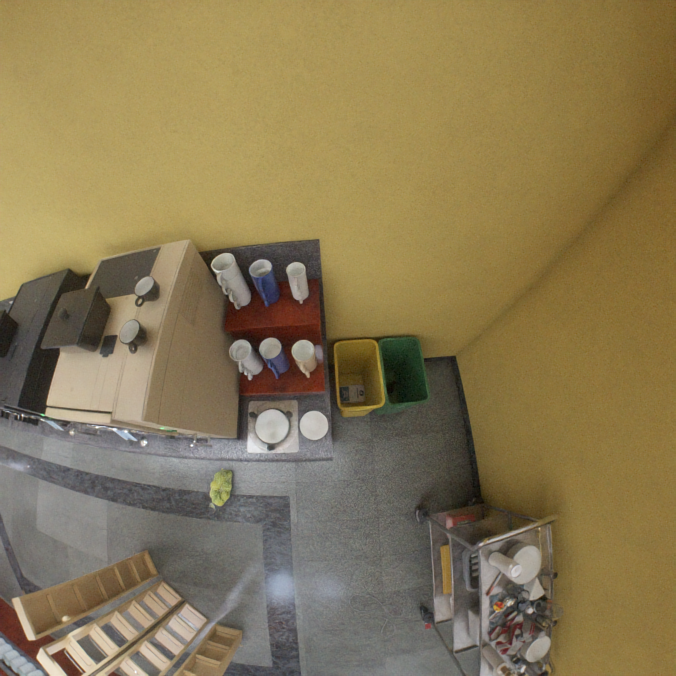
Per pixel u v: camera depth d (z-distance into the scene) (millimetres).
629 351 559
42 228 543
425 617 1097
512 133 442
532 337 1091
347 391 1962
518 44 253
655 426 436
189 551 1442
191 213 650
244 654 1079
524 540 773
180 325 624
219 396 843
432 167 562
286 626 1210
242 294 850
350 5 240
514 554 711
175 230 697
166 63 289
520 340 1187
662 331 430
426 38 286
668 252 378
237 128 451
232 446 989
